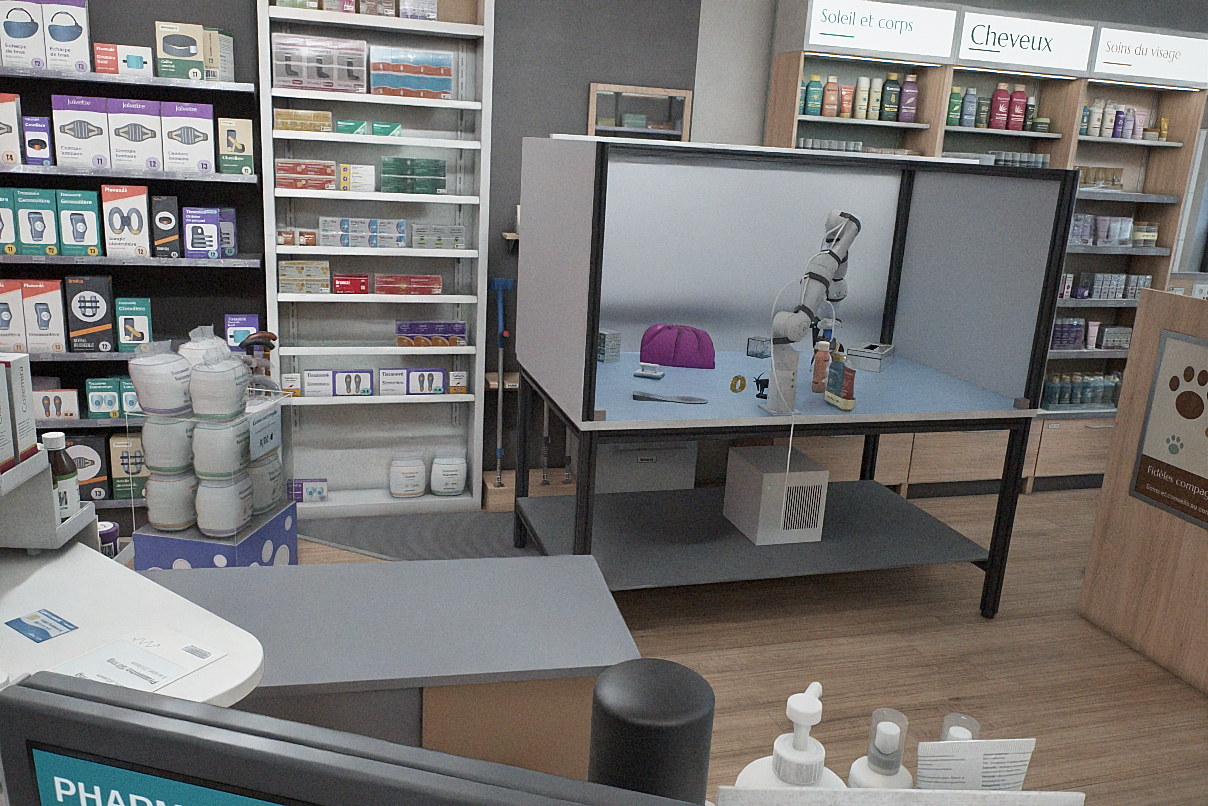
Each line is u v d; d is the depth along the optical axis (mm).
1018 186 3635
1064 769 2854
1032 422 5089
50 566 1488
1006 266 3706
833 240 3382
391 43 4098
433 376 4370
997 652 3517
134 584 1447
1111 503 3686
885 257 4362
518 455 4040
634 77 4452
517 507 4091
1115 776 2835
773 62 4581
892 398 3591
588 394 3044
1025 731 3034
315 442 4444
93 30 3769
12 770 367
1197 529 3331
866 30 4368
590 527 3169
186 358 2858
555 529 3775
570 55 4344
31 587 1419
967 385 3876
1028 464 5155
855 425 3362
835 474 4815
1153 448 3496
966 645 3554
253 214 4109
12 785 370
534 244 3605
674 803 324
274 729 350
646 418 3134
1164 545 3461
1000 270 3738
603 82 4417
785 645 3476
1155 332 3479
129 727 348
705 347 3867
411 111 4191
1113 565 3683
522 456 4045
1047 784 2779
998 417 3518
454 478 4520
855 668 3348
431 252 4191
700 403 3346
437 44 4151
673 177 3980
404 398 4325
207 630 1329
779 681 3236
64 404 3834
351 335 4365
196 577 2073
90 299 3764
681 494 4238
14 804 373
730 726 2967
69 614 1349
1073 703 3210
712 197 4051
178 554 2777
